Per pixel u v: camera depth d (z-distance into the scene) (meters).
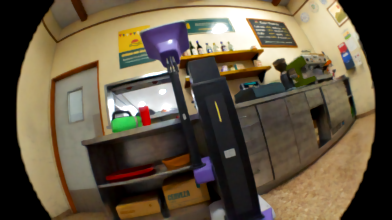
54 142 1.355
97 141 0.925
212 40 1.988
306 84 1.662
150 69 1.748
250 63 2.012
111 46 1.727
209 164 0.722
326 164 1.082
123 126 1.078
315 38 2.283
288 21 2.501
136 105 7.992
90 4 1.567
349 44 1.404
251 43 2.107
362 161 0.572
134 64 1.723
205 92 0.638
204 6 2.126
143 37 0.824
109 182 0.982
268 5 2.500
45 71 1.332
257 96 1.225
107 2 1.722
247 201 0.557
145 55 1.771
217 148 0.599
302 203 0.745
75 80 1.625
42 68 1.240
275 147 1.171
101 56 1.676
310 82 1.585
